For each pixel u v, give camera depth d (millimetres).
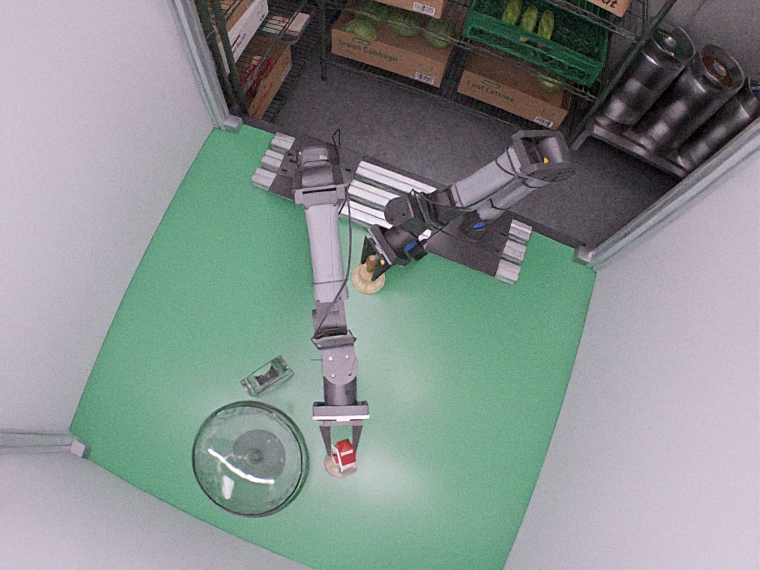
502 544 1098
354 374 824
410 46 2199
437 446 1156
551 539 924
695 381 676
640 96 1829
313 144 1139
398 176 1291
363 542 1085
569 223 2195
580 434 1024
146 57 896
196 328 1195
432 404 1182
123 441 1107
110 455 1095
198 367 1171
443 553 1087
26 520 598
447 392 1192
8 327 772
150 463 1099
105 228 1014
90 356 1123
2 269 713
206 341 1189
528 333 1242
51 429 1014
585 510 849
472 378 1204
